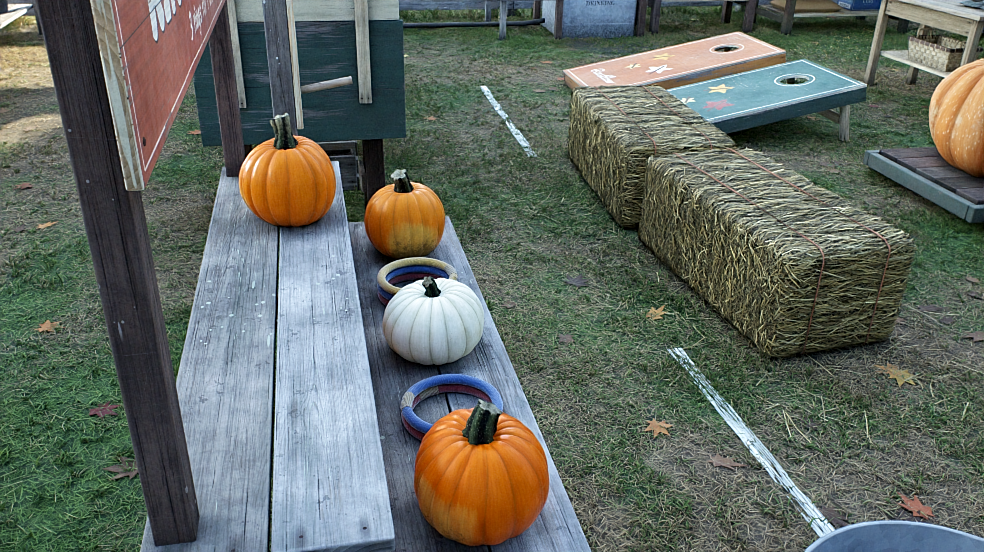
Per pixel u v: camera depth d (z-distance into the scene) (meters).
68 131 0.716
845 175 3.900
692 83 4.903
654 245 3.025
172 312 2.625
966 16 4.579
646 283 2.842
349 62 2.698
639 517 1.844
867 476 2.003
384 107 2.788
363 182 3.145
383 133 2.827
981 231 3.329
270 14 2.173
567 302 2.748
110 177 0.741
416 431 1.375
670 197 2.884
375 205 1.920
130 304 0.798
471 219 3.355
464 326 1.525
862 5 7.217
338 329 1.361
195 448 1.085
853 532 1.153
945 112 3.480
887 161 3.755
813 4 7.070
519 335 2.542
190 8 1.105
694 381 2.343
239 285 1.490
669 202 2.895
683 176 2.836
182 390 1.200
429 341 1.508
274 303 1.434
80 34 0.684
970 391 2.333
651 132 3.265
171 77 0.909
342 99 2.746
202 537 0.946
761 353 2.470
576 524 1.214
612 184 3.339
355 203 3.443
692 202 2.733
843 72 5.785
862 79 5.618
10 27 6.540
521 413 1.452
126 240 0.769
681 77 4.872
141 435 0.865
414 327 1.507
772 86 4.439
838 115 4.391
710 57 5.062
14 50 5.862
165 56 0.881
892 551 1.178
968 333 2.616
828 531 1.833
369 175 3.133
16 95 4.821
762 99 4.293
